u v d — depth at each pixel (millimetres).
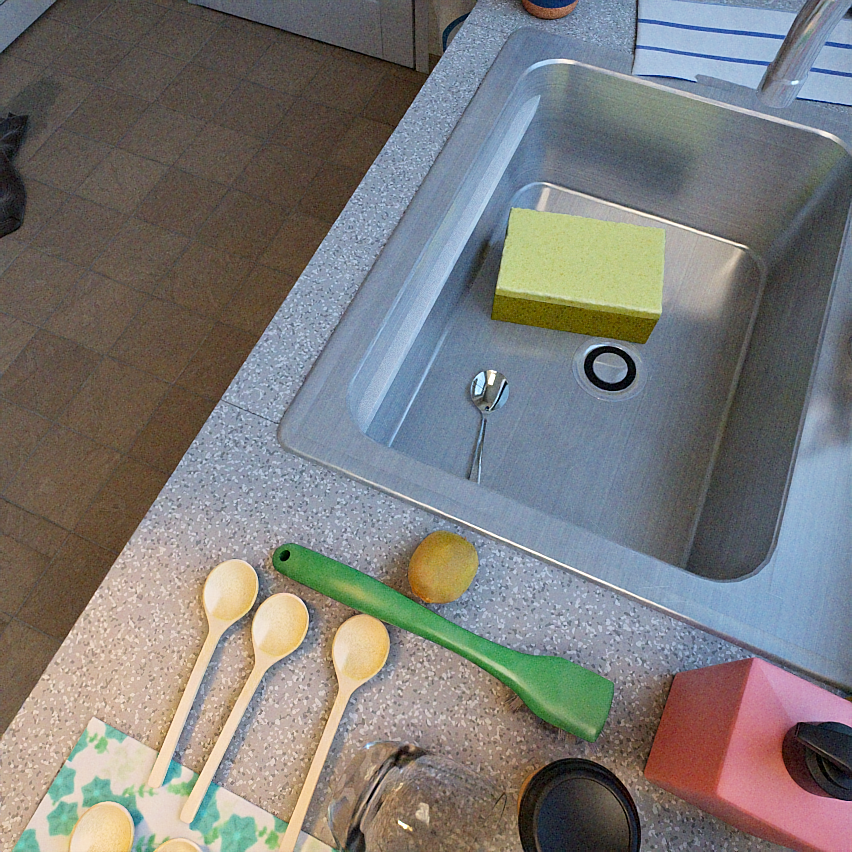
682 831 435
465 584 474
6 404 1587
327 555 515
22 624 1369
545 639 487
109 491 1491
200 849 419
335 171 1895
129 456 1528
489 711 467
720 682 388
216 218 1826
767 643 480
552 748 456
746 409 700
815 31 382
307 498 535
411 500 530
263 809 442
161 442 1541
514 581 505
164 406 1580
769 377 674
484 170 728
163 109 2009
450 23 1649
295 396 573
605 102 772
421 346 739
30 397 1594
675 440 738
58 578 1409
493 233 860
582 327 784
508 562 511
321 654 484
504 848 432
